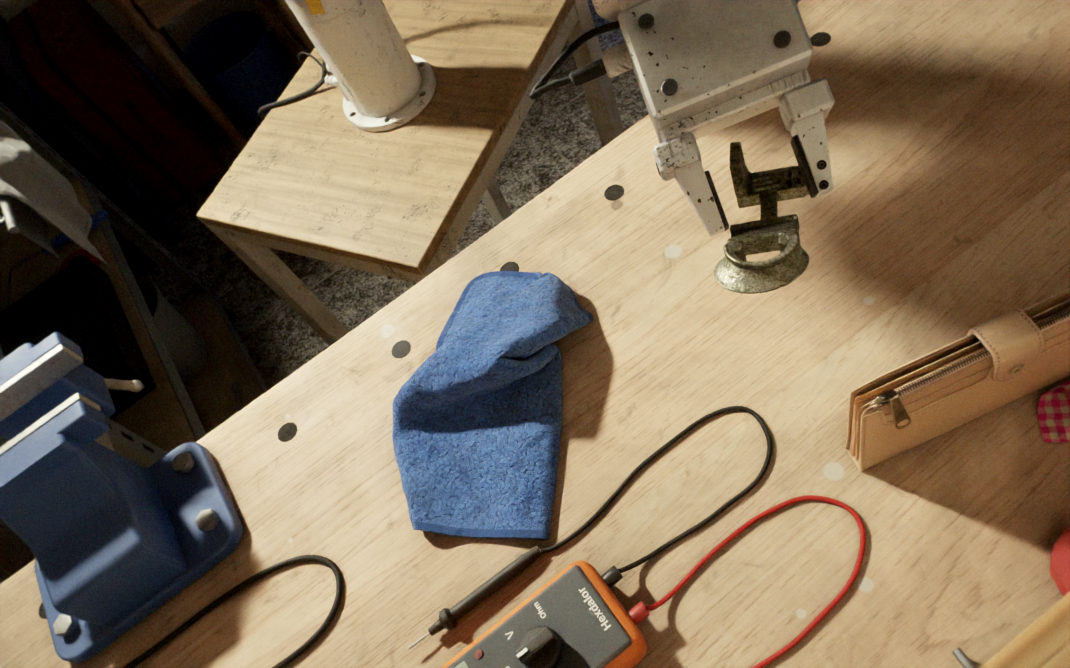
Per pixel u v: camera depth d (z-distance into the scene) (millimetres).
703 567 574
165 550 654
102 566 628
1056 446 551
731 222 712
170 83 2457
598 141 2022
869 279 649
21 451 635
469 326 703
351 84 1016
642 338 679
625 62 348
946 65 731
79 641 668
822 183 331
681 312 681
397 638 610
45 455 627
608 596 553
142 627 675
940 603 524
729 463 606
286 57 2557
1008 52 720
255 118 2276
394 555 644
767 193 350
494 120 1009
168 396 1301
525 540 620
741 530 577
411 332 750
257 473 719
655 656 554
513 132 1043
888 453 564
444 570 626
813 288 658
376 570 642
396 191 995
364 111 1057
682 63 319
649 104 323
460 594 613
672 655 552
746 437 612
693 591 568
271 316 2033
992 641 506
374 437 704
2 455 638
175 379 1342
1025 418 565
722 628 552
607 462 632
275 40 2532
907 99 725
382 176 1015
